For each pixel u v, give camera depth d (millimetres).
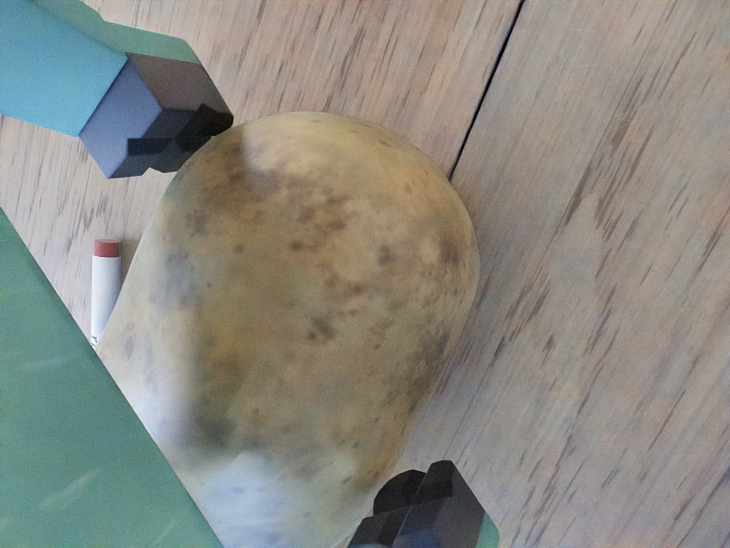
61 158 161
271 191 62
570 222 111
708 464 109
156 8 139
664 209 104
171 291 64
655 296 107
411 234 66
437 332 76
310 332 61
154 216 71
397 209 66
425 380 82
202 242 63
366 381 68
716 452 108
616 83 103
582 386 116
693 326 106
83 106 67
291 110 130
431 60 115
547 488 123
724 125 98
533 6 106
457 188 118
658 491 114
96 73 63
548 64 107
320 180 63
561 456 120
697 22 97
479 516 75
